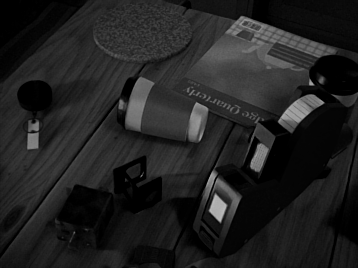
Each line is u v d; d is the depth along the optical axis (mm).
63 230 602
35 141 715
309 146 613
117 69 844
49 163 695
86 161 702
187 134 712
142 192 636
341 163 735
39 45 2187
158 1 998
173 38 903
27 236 614
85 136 734
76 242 592
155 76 839
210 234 602
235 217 579
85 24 926
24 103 754
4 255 594
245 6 2172
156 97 709
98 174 688
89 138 736
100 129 746
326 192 696
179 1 2263
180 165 710
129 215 646
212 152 731
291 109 608
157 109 705
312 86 642
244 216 591
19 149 708
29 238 612
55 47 873
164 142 738
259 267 608
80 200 617
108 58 863
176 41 897
